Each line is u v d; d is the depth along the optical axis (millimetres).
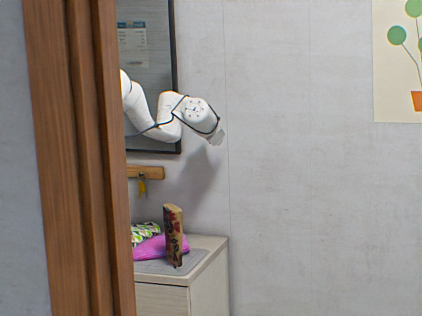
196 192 3388
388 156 3152
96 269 1549
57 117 1475
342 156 3197
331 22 3076
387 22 3025
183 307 3120
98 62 1490
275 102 3208
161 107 3015
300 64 3145
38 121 1487
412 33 3013
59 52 1442
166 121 2998
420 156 3122
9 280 1603
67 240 1535
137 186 3447
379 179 3184
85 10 1453
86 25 1459
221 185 3353
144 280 3130
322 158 3219
